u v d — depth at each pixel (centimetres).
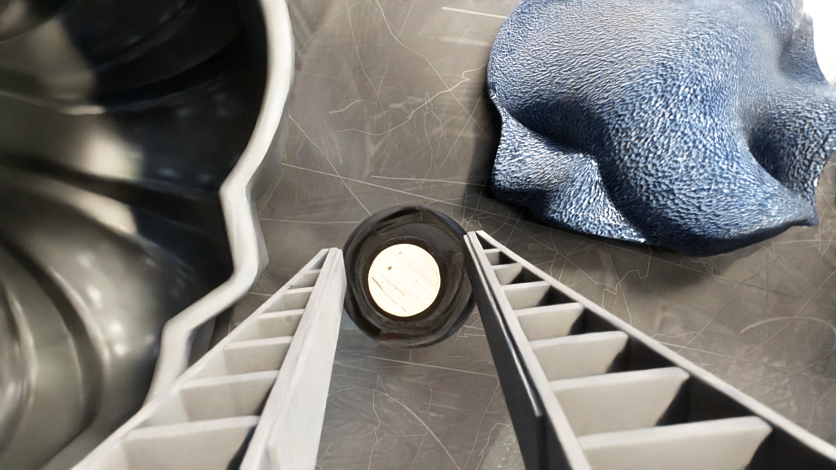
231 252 13.5
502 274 12.5
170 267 22.1
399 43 23.4
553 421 6.9
